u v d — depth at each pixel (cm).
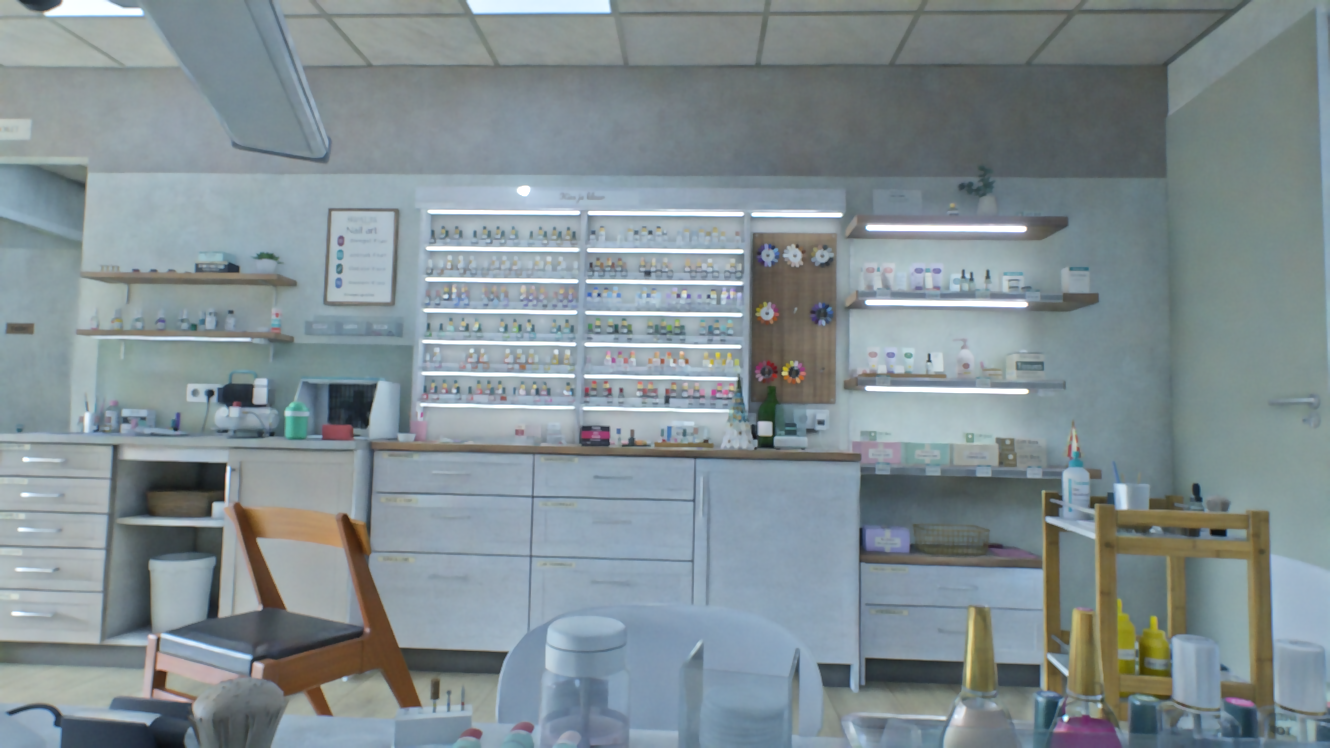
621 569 304.8
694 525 306.8
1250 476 286.5
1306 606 205.8
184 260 369.4
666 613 119.1
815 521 302.6
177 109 374.2
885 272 331.3
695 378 351.6
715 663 116.6
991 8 308.6
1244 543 155.9
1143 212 348.4
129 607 317.4
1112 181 350.0
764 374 348.3
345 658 191.0
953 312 349.7
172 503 317.5
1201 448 317.6
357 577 194.2
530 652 112.6
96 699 273.4
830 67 359.5
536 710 111.3
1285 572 212.2
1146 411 342.7
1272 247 276.2
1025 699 294.3
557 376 354.8
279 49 38.1
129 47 357.4
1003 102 354.4
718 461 305.7
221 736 39.8
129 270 370.5
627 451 306.0
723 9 313.8
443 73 368.7
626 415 352.0
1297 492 262.0
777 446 318.3
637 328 354.4
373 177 367.4
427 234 358.0
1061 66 354.2
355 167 367.8
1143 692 157.2
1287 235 268.6
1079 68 353.7
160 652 191.4
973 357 329.9
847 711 277.6
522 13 319.4
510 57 359.0
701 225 356.1
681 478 306.0
